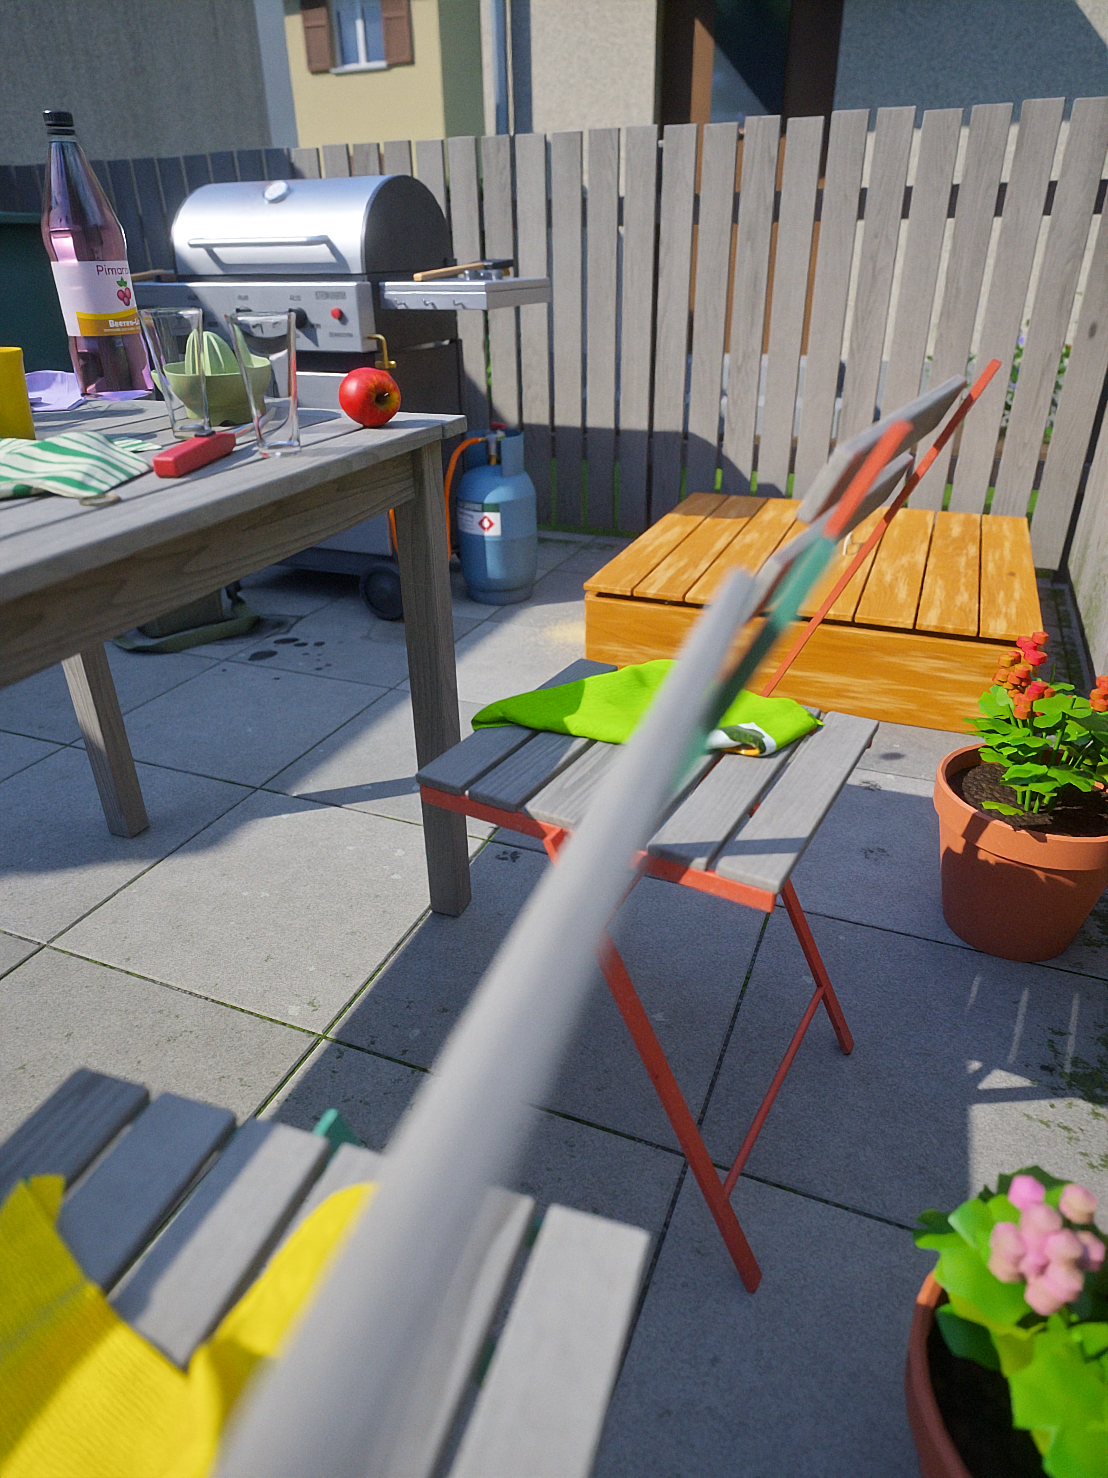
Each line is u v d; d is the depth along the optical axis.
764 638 0.330
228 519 0.842
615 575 2.214
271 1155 0.516
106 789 1.620
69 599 0.694
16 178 3.585
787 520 2.644
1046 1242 0.571
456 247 3.057
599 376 3.062
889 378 2.740
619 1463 0.794
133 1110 0.550
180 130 4.420
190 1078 1.172
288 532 0.926
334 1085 1.161
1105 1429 0.540
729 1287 0.927
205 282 2.456
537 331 3.074
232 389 1.072
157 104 4.277
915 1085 1.149
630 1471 0.788
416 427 1.081
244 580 2.983
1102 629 2.066
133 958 1.375
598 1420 0.397
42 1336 0.415
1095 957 1.351
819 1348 0.875
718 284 2.805
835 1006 1.183
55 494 0.800
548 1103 1.131
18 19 3.624
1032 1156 1.057
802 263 2.696
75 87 3.890
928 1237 0.692
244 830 1.680
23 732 2.040
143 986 1.322
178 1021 1.260
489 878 1.541
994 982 1.308
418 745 1.325
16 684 2.273
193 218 2.424
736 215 2.725
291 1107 1.131
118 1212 0.486
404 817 1.711
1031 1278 0.586
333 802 1.762
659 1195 1.019
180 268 2.462
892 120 2.472
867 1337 0.883
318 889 1.520
